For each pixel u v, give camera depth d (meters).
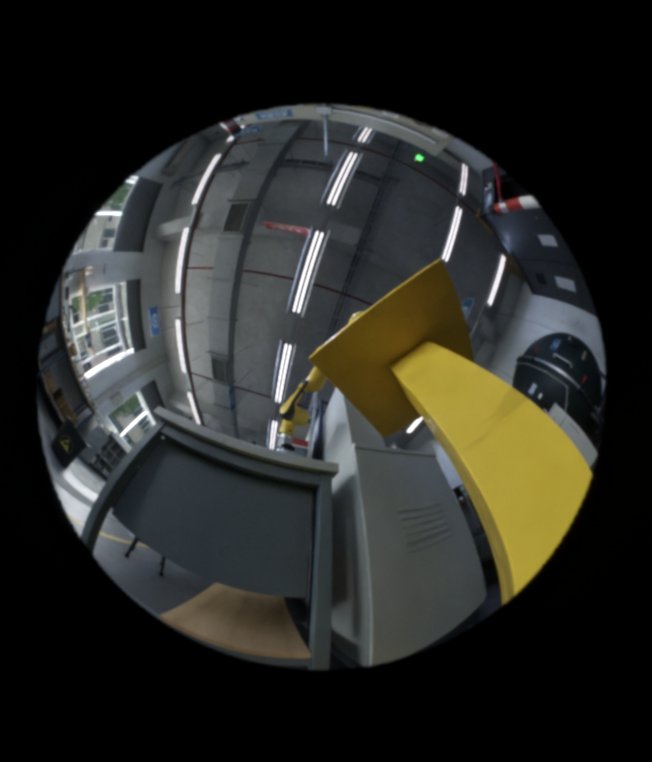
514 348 1.525
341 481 0.566
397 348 0.263
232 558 0.182
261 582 0.153
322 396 3.329
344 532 0.378
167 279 1.785
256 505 0.326
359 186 1.073
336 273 2.007
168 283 1.841
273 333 2.589
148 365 2.211
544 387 0.497
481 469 0.073
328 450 0.900
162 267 1.599
